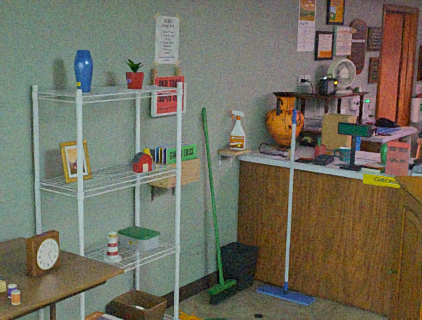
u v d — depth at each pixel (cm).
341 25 574.2
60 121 330.2
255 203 466.8
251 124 476.6
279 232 458.0
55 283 261.2
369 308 424.5
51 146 327.7
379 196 409.5
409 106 740.1
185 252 432.0
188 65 407.8
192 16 404.5
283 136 475.1
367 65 631.8
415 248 247.6
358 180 416.5
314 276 446.0
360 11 602.2
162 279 415.9
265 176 458.5
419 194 240.9
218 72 434.6
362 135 412.5
